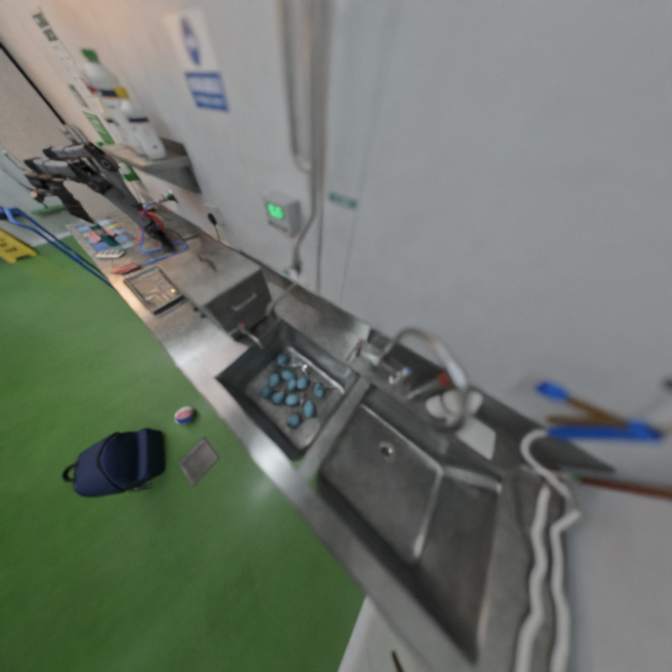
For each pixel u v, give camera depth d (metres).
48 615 0.867
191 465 1.210
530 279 0.323
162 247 1.192
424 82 0.256
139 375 1.566
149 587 0.919
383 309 0.614
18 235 2.580
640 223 0.223
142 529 1.036
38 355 1.659
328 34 0.283
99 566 0.955
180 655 0.813
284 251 0.764
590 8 0.169
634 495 0.439
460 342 0.505
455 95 0.247
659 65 0.167
